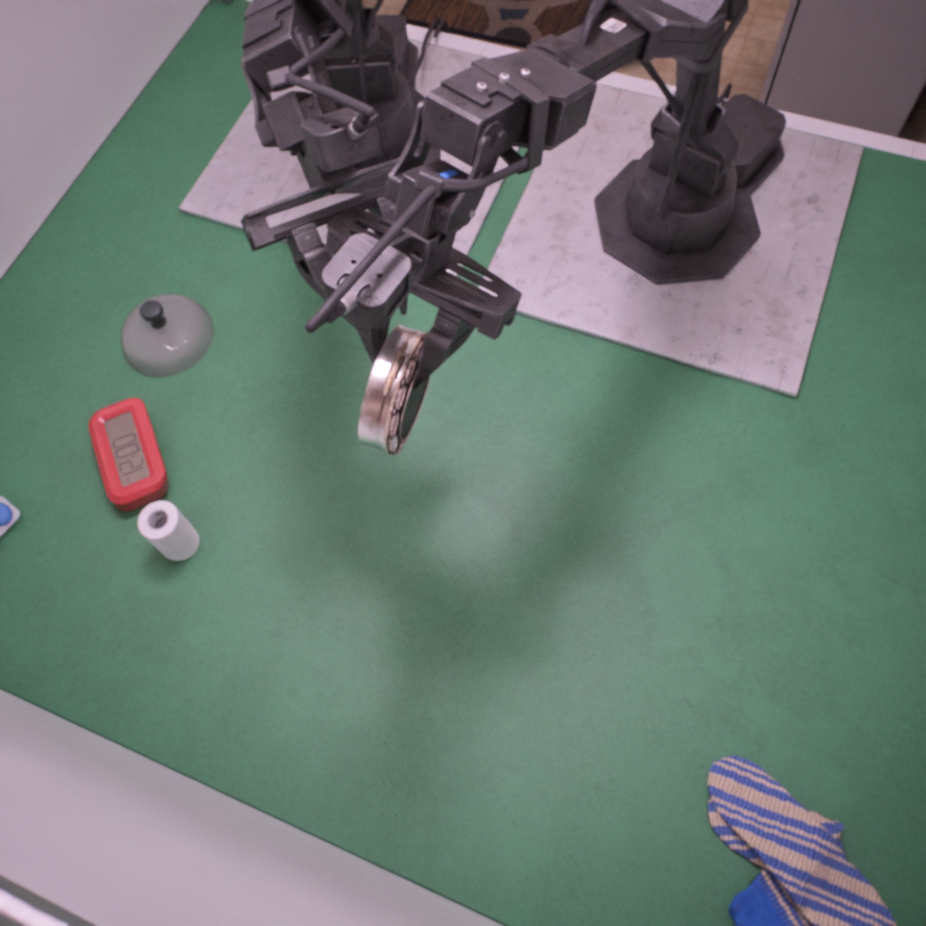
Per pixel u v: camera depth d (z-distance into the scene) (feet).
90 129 4.135
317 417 3.492
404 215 1.794
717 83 2.991
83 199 4.087
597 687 2.961
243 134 4.165
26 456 3.497
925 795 2.751
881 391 3.385
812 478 3.244
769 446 3.312
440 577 3.167
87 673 3.093
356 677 3.027
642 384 3.465
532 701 2.954
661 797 2.797
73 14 3.818
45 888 0.611
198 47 4.500
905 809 2.738
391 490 3.331
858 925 2.572
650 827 2.761
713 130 3.134
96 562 3.277
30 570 3.280
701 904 2.658
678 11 2.331
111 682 3.073
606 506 3.247
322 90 1.897
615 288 3.639
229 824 1.815
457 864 2.749
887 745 2.823
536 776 2.849
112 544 3.305
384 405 2.247
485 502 3.285
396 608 3.126
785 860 2.628
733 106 3.808
